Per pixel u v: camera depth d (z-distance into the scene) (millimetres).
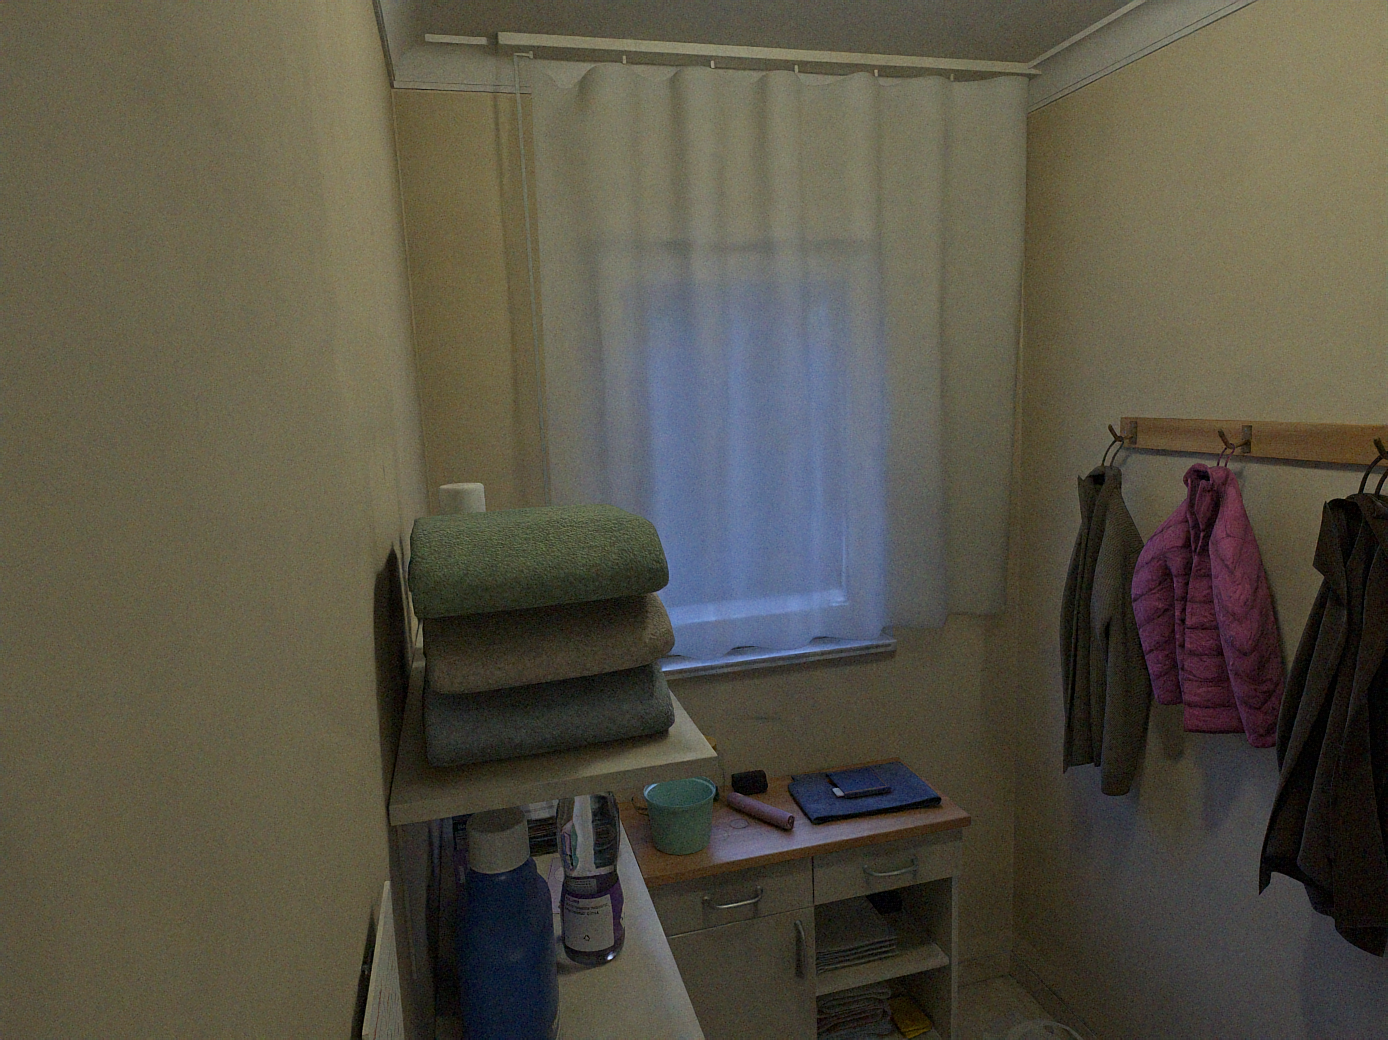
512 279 2031
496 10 1737
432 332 2002
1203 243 1806
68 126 205
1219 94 1739
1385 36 1429
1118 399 2075
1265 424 1684
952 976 2240
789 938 2071
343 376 670
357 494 693
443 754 757
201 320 301
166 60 287
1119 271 2038
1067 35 1997
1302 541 1648
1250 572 1624
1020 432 2447
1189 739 1953
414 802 711
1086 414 2185
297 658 411
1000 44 2034
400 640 963
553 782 739
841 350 2187
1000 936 2690
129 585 218
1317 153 1556
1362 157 1481
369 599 712
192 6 325
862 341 2153
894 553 2351
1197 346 1842
